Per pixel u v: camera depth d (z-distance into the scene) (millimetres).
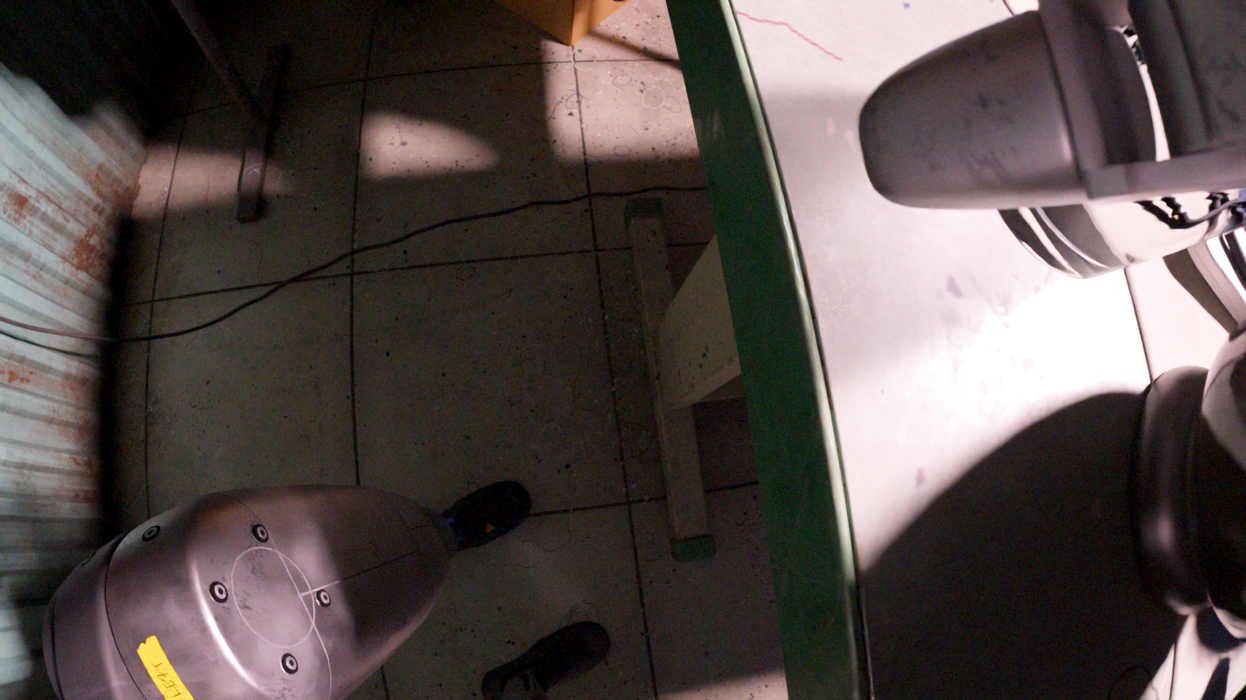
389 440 810
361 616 199
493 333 874
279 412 791
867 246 126
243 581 153
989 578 110
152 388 758
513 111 979
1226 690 112
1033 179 56
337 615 185
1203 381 119
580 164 970
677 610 809
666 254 894
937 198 68
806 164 129
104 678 105
